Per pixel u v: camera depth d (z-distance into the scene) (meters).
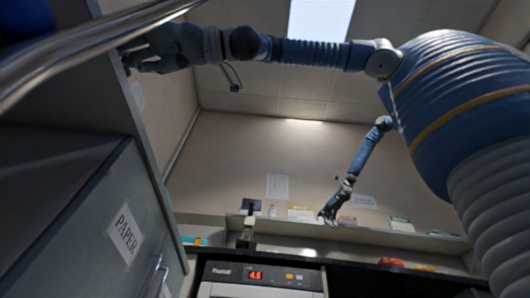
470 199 0.647
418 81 0.848
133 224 0.612
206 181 2.277
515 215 0.544
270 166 2.473
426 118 0.760
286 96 2.950
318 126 3.043
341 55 0.983
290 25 2.433
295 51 0.973
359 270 1.202
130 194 0.584
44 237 0.396
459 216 0.700
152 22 0.211
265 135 2.843
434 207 2.236
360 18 2.370
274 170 2.435
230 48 0.611
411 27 2.404
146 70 0.679
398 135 3.002
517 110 0.630
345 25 2.408
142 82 1.772
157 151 2.089
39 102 0.536
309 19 2.390
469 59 0.776
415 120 0.795
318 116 3.110
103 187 0.489
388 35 2.455
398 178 2.468
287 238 1.903
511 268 0.520
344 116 3.087
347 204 2.187
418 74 0.859
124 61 0.627
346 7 2.312
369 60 0.981
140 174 0.618
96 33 0.164
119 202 0.545
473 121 0.666
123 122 0.556
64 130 0.576
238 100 3.029
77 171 0.490
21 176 0.476
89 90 0.508
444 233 1.862
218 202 2.113
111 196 0.516
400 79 0.952
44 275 0.391
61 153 0.523
